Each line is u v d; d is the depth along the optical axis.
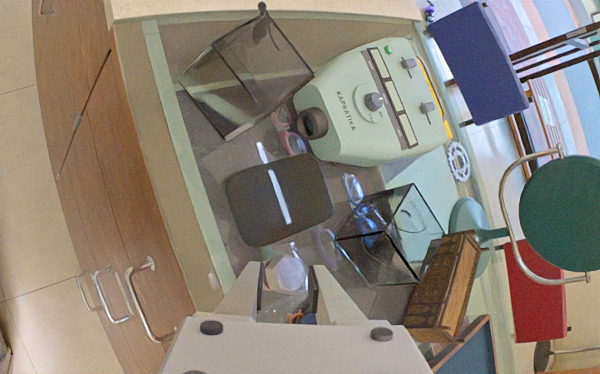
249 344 0.097
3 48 1.007
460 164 0.711
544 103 2.497
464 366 0.572
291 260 0.352
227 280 0.397
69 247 1.077
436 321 0.468
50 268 1.027
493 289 0.712
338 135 0.429
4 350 0.773
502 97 1.205
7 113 1.007
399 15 0.655
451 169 0.637
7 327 0.897
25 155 1.034
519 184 2.877
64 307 1.028
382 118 0.464
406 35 0.718
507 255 1.273
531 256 1.207
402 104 0.490
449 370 0.547
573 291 2.789
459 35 1.207
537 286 1.192
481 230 0.616
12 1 1.027
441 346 1.272
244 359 0.090
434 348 1.248
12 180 0.996
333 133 0.433
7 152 0.996
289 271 0.349
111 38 0.375
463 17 1.169
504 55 1.140
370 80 0.466
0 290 0.911
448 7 2.796
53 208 1.067
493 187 2.574
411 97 0.509
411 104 0.505
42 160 1.067
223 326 0.103
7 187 0.983
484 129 2.658
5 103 1.005
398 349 0.098
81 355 1.022
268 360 0.090
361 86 0.453
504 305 0.708
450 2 2.850
